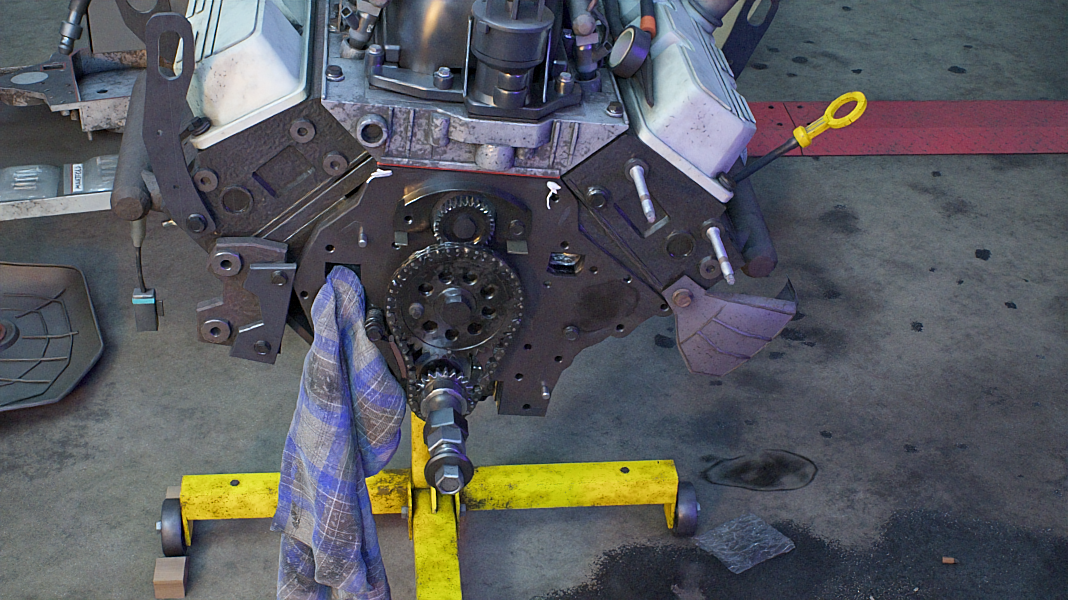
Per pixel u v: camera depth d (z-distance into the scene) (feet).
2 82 8.338
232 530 7.906
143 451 8.412
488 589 7.614
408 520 7.545
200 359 9.149
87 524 7.901
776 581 7.728
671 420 8.811
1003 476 8.483
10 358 9.043
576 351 5.277
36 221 10.416
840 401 9.017
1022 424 8.887
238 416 8.703
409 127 4.723
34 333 9.292
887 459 8.577
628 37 5.138
